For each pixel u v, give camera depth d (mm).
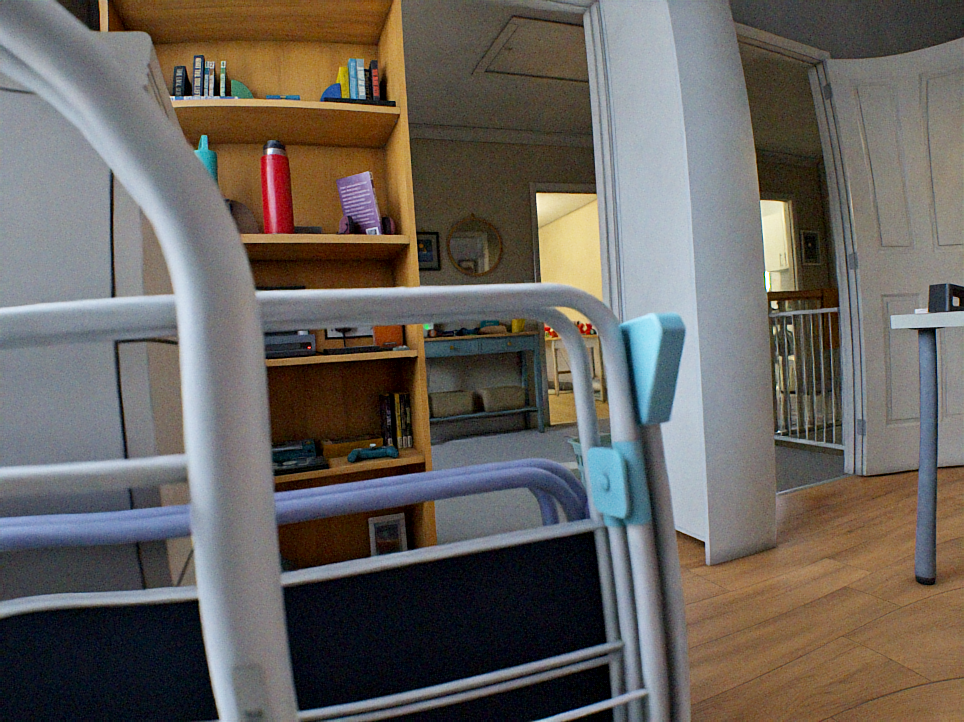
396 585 279
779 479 2625
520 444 3955
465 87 3756
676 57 1684
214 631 155
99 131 166
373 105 1501
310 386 1716
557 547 306
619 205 2042
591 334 6187
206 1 1388
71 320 215
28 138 277
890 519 1876
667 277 1823
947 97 2342
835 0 2509
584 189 4850
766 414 1791
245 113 1441
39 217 281
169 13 1406
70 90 163
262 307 238
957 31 2769
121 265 298
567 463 2947
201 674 248
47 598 230
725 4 1759
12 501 276
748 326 1766
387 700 253
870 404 2452
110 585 294
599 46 2067
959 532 1665
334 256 1671
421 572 283
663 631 294
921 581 1360
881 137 2393
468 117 4261
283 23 1581
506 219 4634
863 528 1845
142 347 302
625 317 2053
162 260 359
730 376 1744
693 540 1950
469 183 4532
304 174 1709
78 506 289
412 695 257
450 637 284
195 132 1525
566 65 3524
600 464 293
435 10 2820
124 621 241
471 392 4235
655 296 1887
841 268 2545
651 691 270
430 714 276
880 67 2375
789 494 2373
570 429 4472
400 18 1521
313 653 264
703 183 1711
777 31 2366
